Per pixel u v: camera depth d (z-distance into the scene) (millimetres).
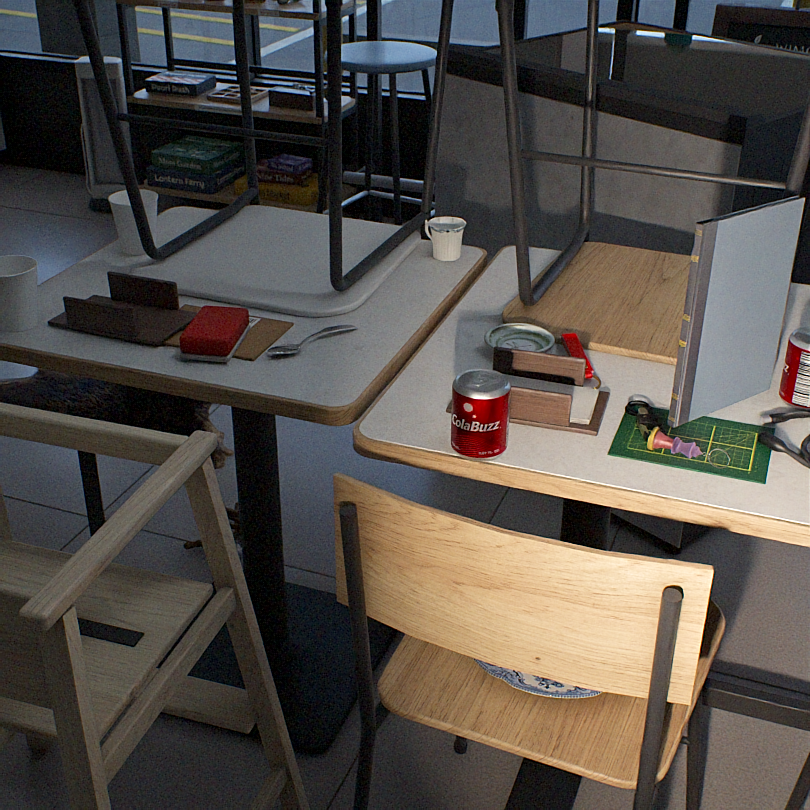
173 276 1772
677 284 1764
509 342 1586
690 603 1099
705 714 2012
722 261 1319
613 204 2216
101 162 4218
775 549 2444
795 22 3095
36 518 2518
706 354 1373
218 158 4062
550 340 1565
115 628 1412
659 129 2082
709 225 1278
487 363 1548
